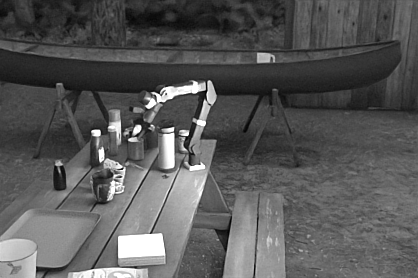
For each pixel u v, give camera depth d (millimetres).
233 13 13704
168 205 2505
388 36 6782
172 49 5764
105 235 2231
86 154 3118
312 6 6724
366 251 3667
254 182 4743
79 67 5081
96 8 8098
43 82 5234
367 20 6740
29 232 2241
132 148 3015
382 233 3907
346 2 6691
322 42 6841
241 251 2776
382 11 6701
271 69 5016
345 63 5084
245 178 4824
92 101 7227
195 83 2797
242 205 3284
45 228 2275
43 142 5204
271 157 5342
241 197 3391
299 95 7046
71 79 5140
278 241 2878
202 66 4978
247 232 2966
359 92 6998
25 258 1766
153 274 1966
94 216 2363
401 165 5186
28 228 2273
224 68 4994
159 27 13283
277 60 5702
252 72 5014
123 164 2992
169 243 2177
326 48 5536
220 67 4991
